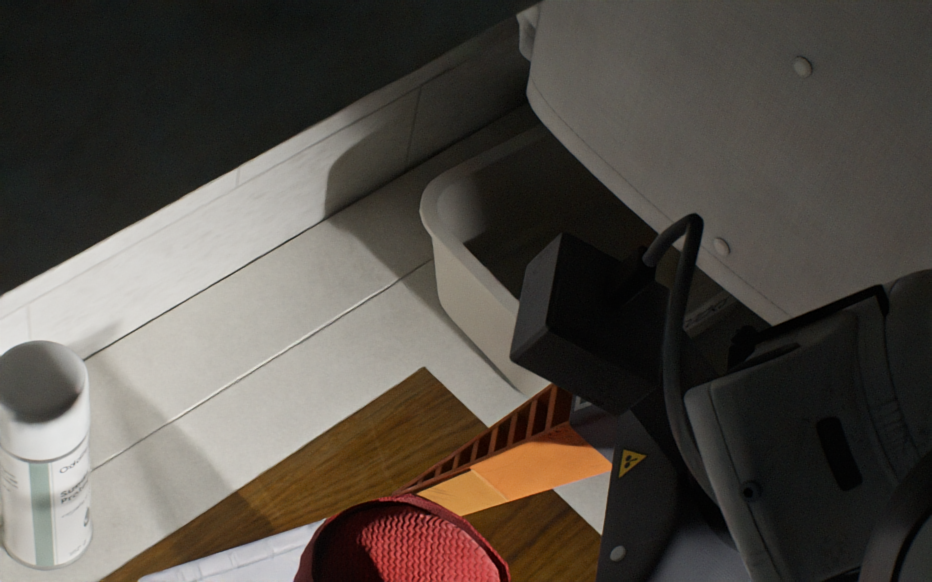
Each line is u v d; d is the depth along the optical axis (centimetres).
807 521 49.0
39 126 31.4
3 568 95.6
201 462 101.1
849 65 75.7
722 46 80.5
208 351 106.2
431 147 117.8
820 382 51.0
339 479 101.3
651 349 53.7
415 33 38.3
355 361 106.8
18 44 29.5
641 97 86.1
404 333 108.6
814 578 48.7
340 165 110.9
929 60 72.1
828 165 78.9
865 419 51.2
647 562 56.2
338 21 35.8
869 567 42.5
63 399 84.9
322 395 105.0
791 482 49.1
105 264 99.9
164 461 100.9
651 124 86.5
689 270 51.1
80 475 90.4
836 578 53.4
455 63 112.3
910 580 40.3
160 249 102.9
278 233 111.3
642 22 83.4
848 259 80.4
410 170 118.0
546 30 89.5
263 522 98.9
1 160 31.3
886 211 77.3
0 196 32.0
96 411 102.7
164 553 97.1
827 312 53.3
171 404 103.5
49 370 85.9
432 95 113.1
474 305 104.7
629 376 53.0
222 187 103.0
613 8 84.5
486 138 120.0
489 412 105.4
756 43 78.9
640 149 88.0
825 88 77.2
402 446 103.2
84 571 95.9
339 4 35.4
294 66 35.8
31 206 32.8
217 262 108.4
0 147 31.0
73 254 34.9
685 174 86.3
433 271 112.0
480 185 107.5
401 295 110.5
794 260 83.3
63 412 84.8
